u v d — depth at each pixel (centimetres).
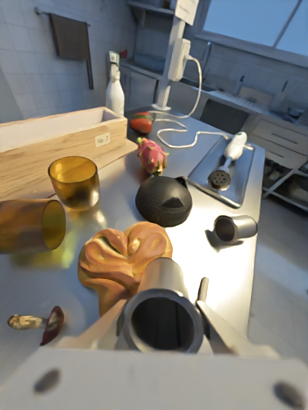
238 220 28.2
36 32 126.2
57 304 19.0
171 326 13.2
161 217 28.4
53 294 19.6
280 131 138.1
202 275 25.2
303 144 134.7
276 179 189.1
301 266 134.4
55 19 124.9
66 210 28.3
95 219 28.2
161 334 12.6
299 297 114.5
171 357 5.2
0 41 113.2
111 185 35.2
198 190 40.6
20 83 134.5
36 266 21.3
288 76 153.1
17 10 112.2
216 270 26.3
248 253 30.0
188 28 173.0
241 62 165.4
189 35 175.9
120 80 194.4
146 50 208.3
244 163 57.1
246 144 69.4
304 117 135.9
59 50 137.8
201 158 53.4
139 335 11.7
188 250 27.8
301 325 101.5
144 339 11.7
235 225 26.6
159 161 34.1
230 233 32.3
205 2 156.9
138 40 206.6
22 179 28.0
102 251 20.4
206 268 26.2
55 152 30.4
